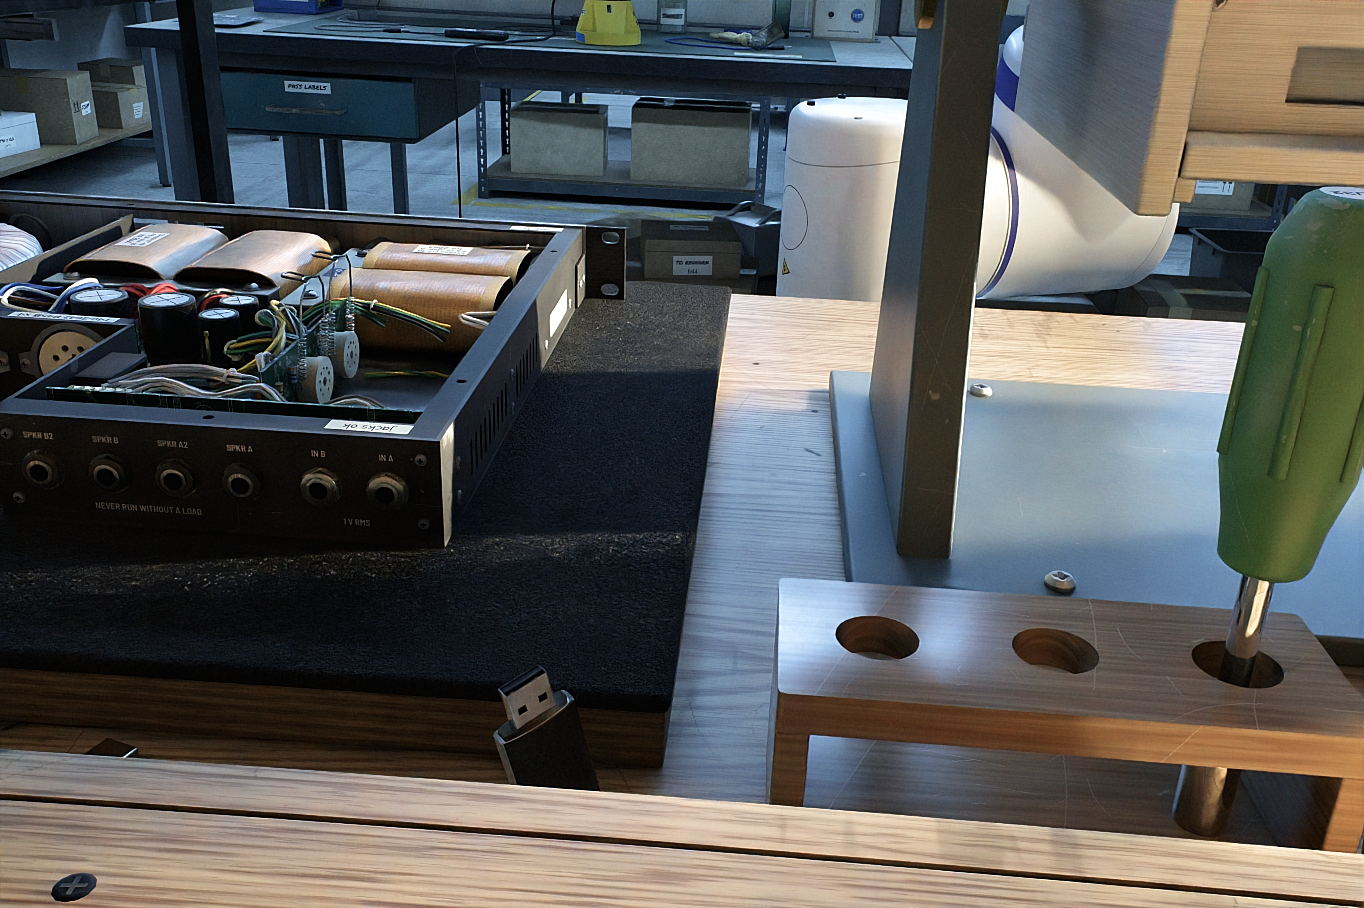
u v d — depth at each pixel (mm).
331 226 742
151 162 5678
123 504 450
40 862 216
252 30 2403
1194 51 377
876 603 355
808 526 537
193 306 586
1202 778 342
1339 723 311
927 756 375
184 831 225
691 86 2387
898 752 377
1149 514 535
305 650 384
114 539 445
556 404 584
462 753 383
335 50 2348
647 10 3003
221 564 431
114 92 5192
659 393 603
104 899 209
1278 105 410
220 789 235
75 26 5709
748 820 233
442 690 372
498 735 309
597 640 396
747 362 734
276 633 392
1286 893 222
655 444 545
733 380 704
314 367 530
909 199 523
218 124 1784
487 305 612
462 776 373
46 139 4855
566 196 5408
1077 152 476
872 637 352
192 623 396
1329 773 310
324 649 385
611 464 523
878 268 1008
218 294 609
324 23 2577
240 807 231
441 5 3030
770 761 338
